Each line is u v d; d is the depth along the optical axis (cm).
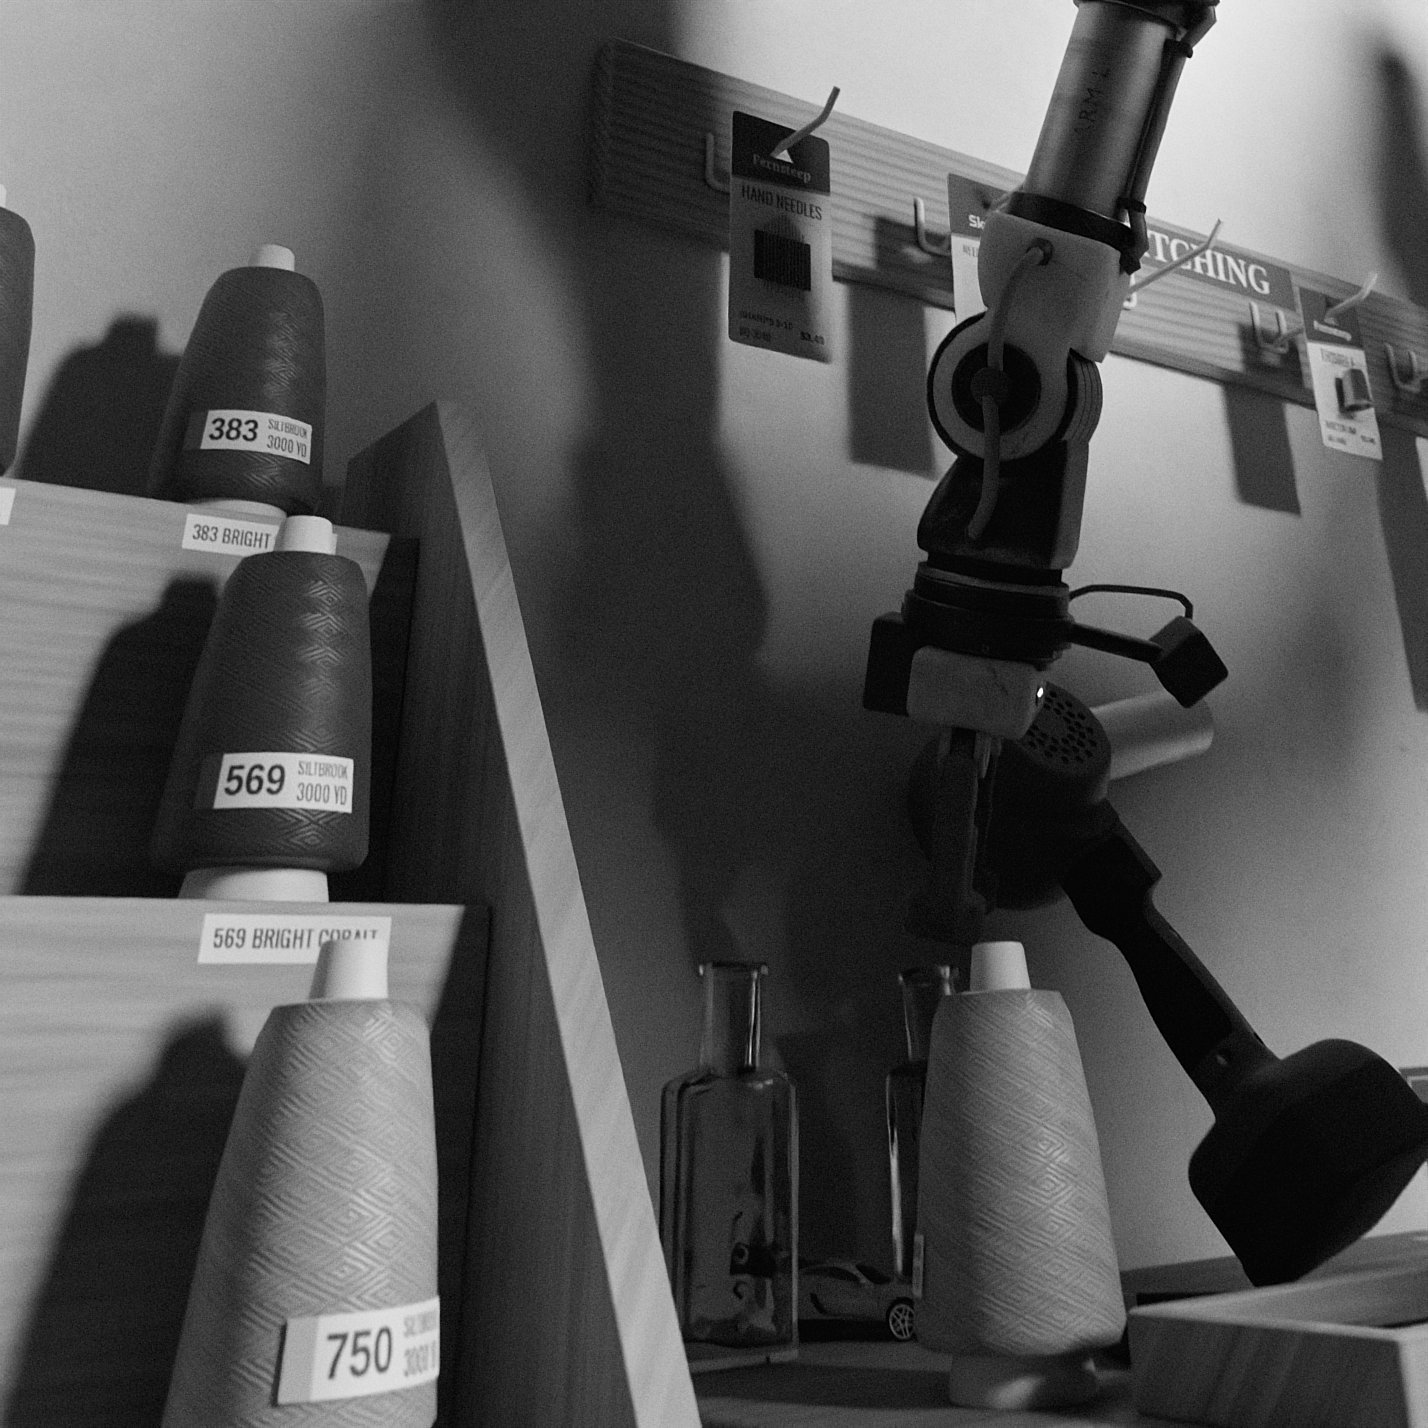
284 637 49.2
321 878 47.9
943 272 92.6
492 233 78.5
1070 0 113.6
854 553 83.5
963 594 66.7
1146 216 105.6
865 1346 56.0
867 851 76.9
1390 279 123.1
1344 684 101.6
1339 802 97.1
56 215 66.7
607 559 75.1
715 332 84.0
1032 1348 44.8
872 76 98.6
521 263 78.8
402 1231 37.5
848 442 86.2
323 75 76.6
